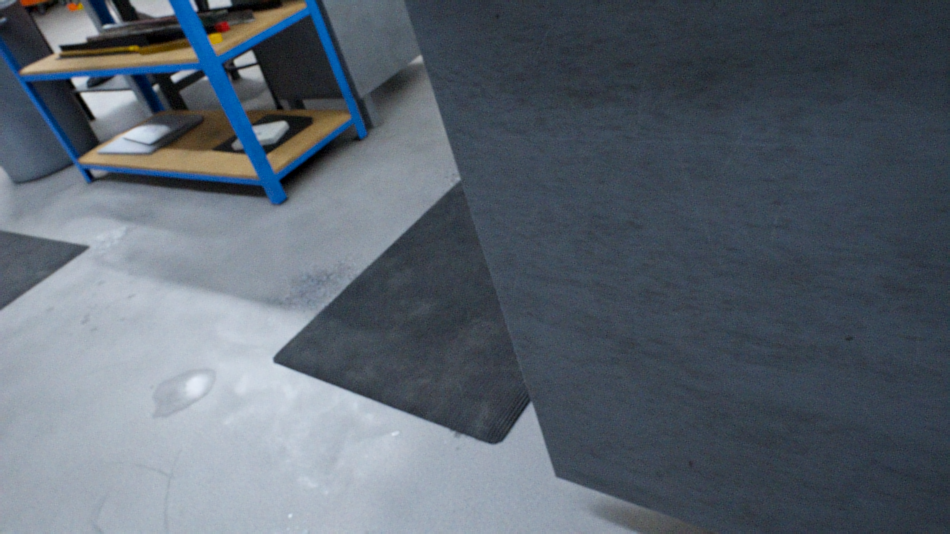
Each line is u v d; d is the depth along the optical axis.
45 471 1.329
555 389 0.767
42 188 2.821
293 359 1.393
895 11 0.372
